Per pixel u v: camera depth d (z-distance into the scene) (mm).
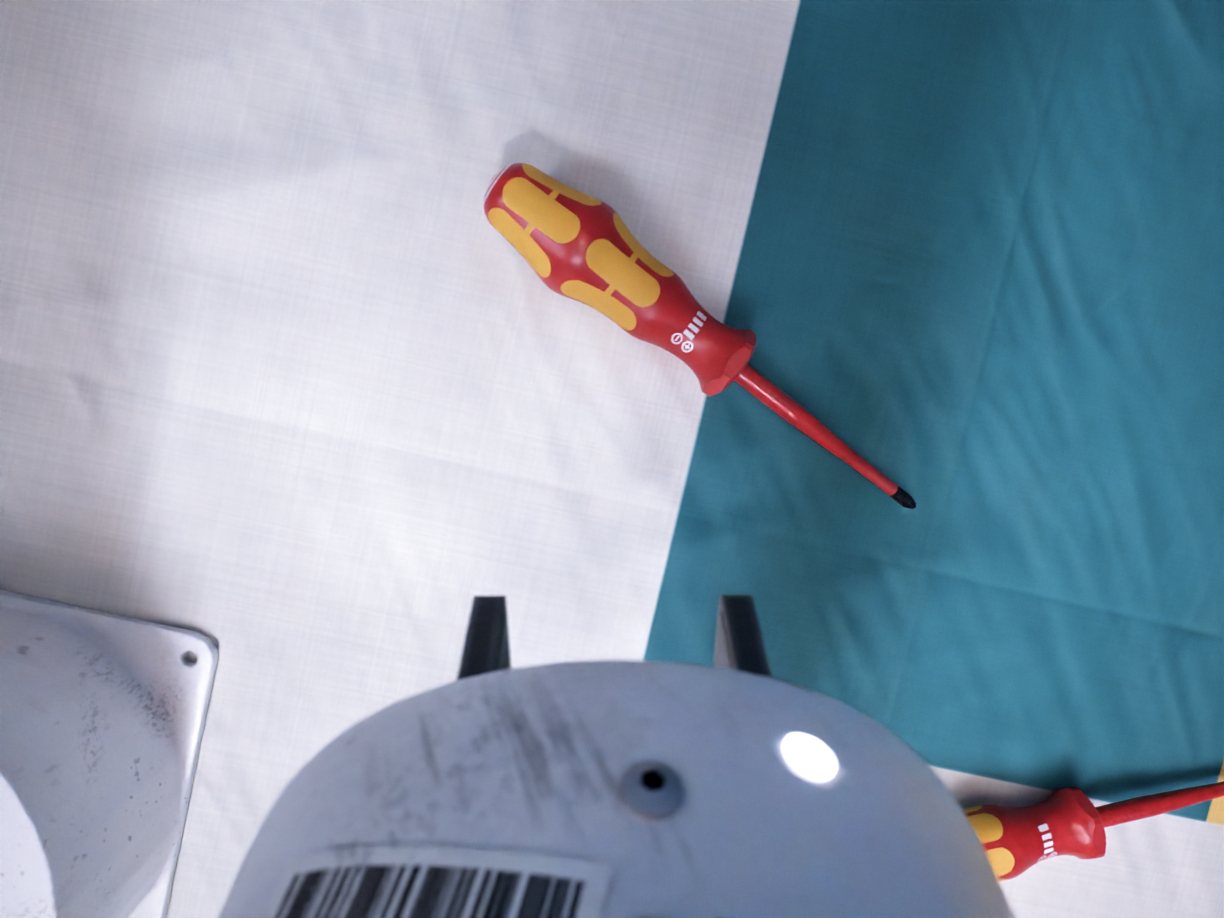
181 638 274
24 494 273
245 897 67
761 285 282
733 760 67
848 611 292
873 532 290
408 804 65
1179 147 287
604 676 76
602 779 64
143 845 252
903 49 279
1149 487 295
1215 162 288
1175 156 287
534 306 278
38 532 274
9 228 266
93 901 225
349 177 271
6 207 266
